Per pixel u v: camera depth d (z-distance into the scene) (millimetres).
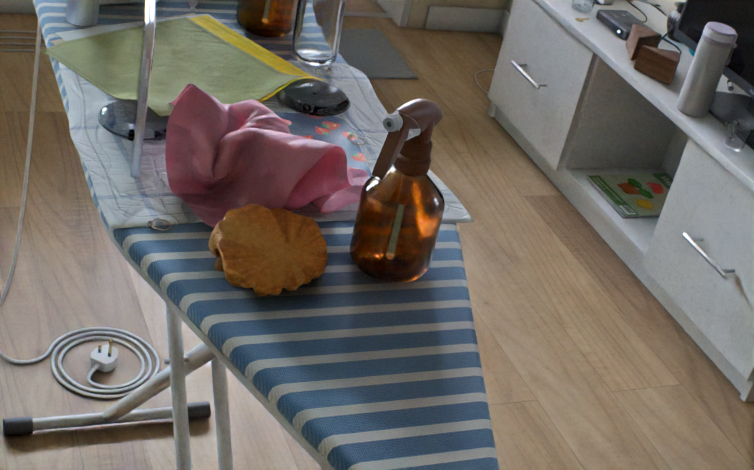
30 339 2297
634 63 2980
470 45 4122
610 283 2926
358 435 900
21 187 2759
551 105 3271
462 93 3748
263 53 1469
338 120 1353
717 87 2956
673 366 2668
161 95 1311
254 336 979
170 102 1295
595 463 2321
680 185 2758
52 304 2406
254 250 1027
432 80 3788
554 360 2595
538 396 2472
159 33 1456
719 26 2672
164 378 1656
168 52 1412
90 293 2464
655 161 3366
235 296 1022
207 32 1489
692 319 2732
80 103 1266
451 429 928
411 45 4010
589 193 3153
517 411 2414
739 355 2584
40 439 2071
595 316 2782
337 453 882
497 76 3547
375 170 1010
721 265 2631
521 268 2902
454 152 3375
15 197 2718
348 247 1127
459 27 4211
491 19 4241
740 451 2447
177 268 1040
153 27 1068
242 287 1036
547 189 3295
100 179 1141
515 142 3515
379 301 1060
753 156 2626
